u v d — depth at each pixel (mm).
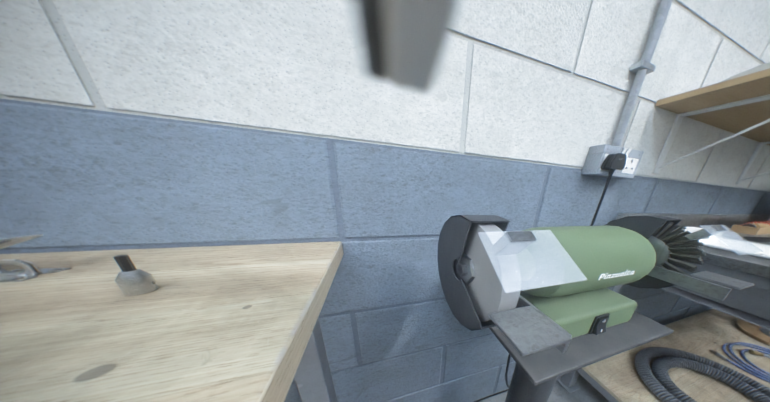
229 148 294
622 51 449
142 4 226
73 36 219
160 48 241
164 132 267
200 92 264
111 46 229
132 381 113
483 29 344
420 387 656
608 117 504
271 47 271
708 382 779
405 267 468
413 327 546
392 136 359
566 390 881
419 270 484
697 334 1054
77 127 242
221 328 155
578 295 319
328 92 307
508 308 191
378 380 578
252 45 264
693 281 294
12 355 124
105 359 125
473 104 384
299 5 265
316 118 314
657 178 670
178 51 246
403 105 347
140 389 109
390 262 451
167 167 280
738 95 460
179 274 231
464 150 414
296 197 344
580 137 498
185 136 274
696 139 657
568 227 283
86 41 223
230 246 328
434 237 467
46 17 210
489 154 433
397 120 352
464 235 214
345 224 386
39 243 266
